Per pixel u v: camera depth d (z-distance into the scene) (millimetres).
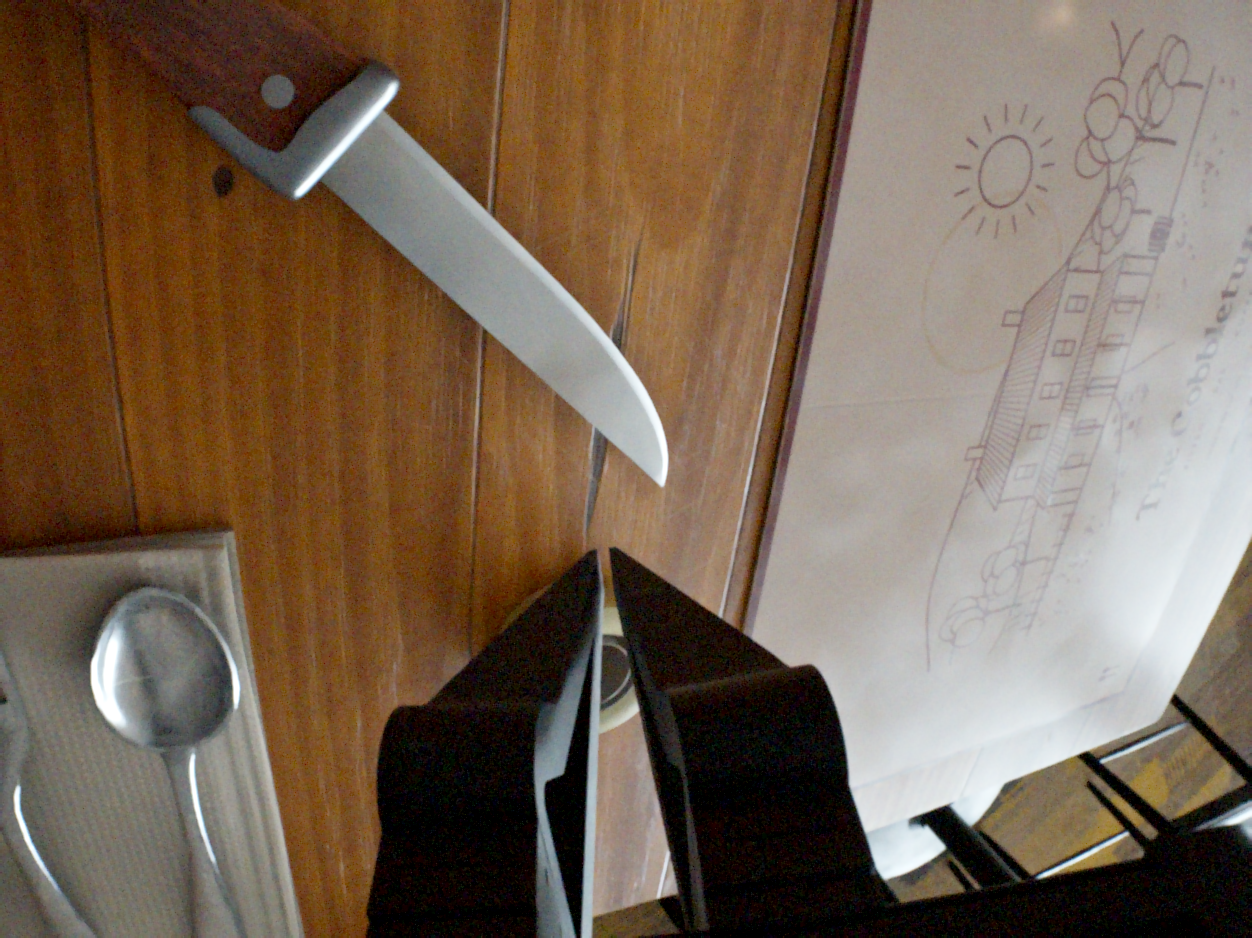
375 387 234
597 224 237
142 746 238
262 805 278
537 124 218
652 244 247
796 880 93
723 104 235
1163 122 301
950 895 92
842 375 294
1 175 174
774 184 253
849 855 94
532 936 90
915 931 86
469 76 206
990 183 282
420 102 204
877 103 251
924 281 290
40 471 206
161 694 242
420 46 198
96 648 219
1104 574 427
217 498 229
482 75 207
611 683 299
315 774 286
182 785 246
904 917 88
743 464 297
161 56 166
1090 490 387
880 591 355
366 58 188
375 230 214
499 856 98
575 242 237
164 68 167
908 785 446
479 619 283
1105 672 480
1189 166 318
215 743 259
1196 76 297
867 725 398
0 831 231
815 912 89
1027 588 401
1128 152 301
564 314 235
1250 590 2270
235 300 208
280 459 232
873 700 391
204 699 246
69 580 216
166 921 285
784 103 242
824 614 348
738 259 260
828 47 239
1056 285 316
